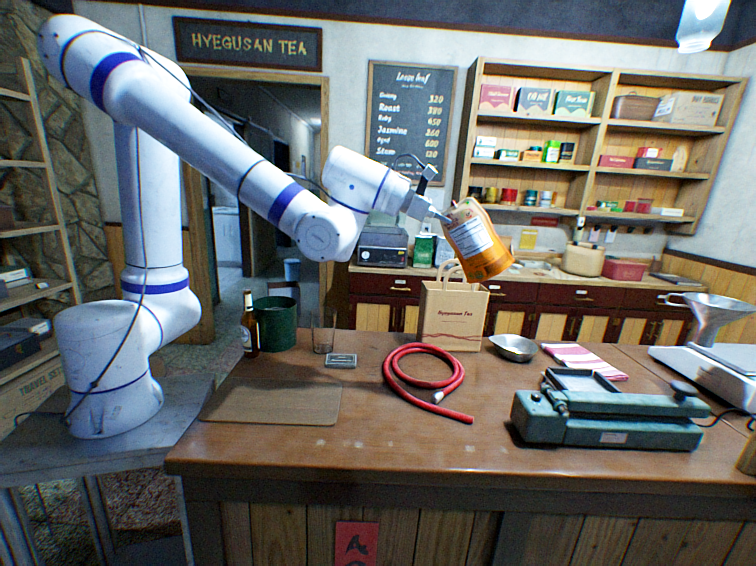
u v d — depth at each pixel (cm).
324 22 221.4
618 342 246.0
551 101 224.9
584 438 76.5
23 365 168.1
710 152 232.4
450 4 219.0
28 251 203.1
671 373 113.3
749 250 210.4
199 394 94.8
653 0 219.8
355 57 227.7
